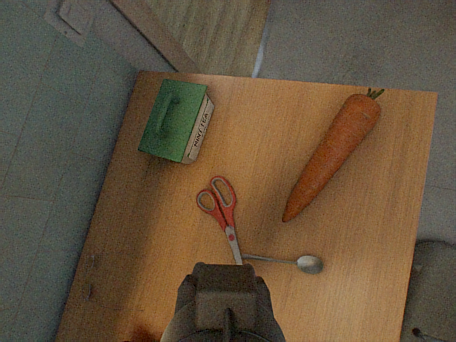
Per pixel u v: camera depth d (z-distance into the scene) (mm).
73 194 573
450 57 1277
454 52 1276
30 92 459
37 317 547
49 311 570
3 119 429
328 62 1468
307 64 1505
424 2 1370
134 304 542
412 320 972
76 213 589
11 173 455
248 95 557
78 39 518
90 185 610
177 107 527
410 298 1003
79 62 530
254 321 137
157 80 644
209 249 516
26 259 505
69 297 596
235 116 557
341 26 1487
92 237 610
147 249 558
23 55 438
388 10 1421
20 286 503
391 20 1405
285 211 464
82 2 511
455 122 1215
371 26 1433
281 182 498
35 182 495
